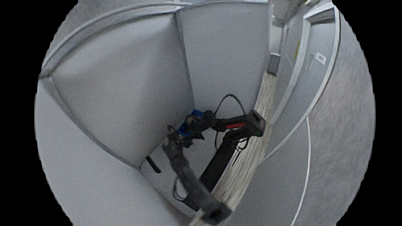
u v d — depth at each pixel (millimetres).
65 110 151
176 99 852
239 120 463
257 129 434
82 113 255
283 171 537
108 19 234
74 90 188
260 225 324
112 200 154
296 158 452
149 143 742
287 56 1660
